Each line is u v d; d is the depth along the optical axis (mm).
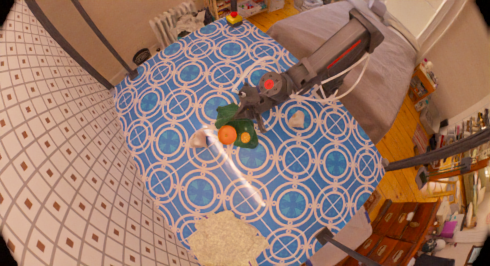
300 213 523
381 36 268
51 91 226
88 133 373
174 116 646
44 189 121
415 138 1491
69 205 173
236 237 453
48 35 192
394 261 557
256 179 567
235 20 762
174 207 535
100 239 201
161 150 603
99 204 271
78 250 124
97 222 227
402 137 1512
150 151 602
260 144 605
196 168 581
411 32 1252
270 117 637
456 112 998
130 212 372
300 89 410
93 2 725
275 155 591
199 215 527
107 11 941
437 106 1409
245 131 576
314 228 502
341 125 622
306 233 498
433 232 437
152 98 678
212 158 592
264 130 471
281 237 498
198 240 490
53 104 229
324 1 2130
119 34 1280
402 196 1278
